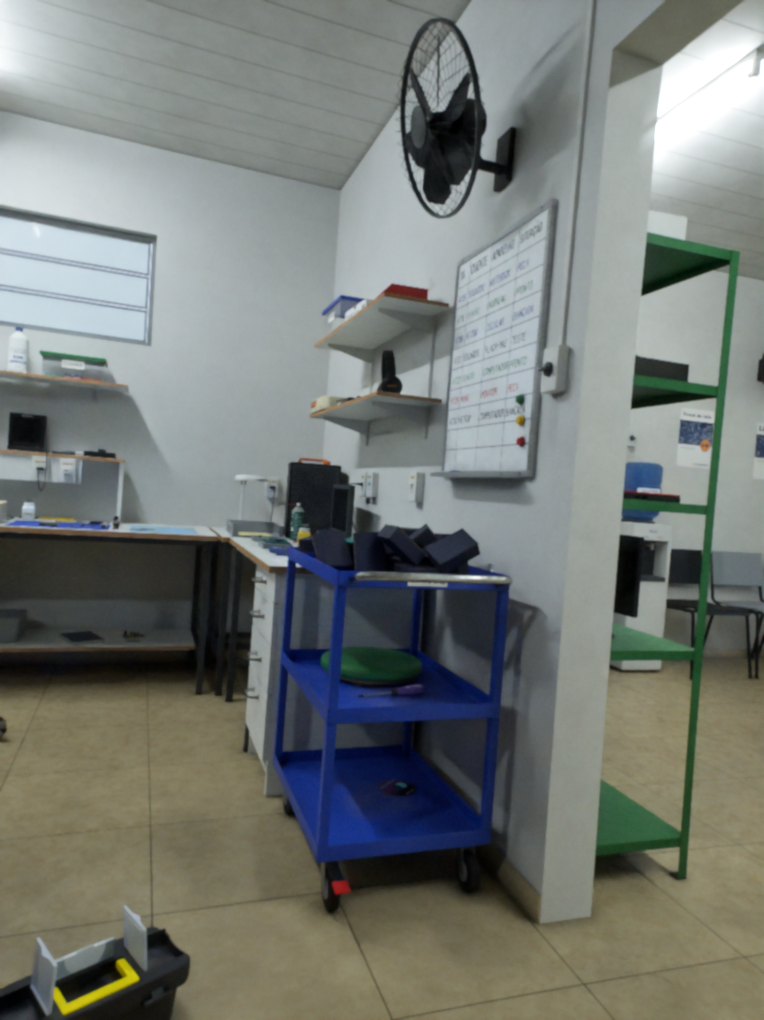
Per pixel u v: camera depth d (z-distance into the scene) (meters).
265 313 4.043
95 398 3.772
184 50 2.941
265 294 4.037
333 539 1.955
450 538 1.912
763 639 5.303
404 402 2.577
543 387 1.843
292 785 2.155
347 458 3.684
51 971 1.239
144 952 1.336
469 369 2.321
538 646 1.853
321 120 3.391
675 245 1.937
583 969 1.625
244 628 4.097
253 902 1.778
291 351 4.103
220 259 3.947
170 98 3.312
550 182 1.942
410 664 2.141
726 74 2.821
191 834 2.089
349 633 2.438
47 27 2.879
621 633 2.219
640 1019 1.487
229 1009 1.425
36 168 3.632
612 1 1.732
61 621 3.775
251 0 2.612
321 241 4.128
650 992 1.570
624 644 2.043
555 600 1.791
